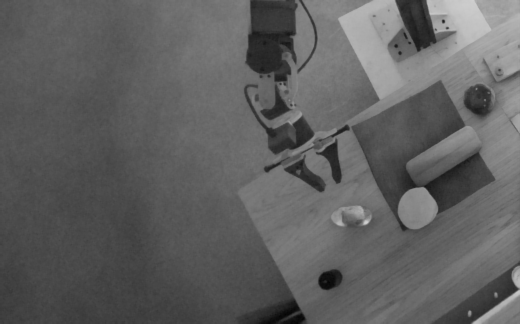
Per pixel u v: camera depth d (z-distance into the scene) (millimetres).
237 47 1968
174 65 1954
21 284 1782
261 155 1874
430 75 1156
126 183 1856
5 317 1759
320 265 1067
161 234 1815
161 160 1874
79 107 1921
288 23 950
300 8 2001
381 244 1075
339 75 1939
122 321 1752
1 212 1838
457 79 1153
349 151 1119
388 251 1072
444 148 1077
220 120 1905
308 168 1112
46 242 1813
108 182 1858
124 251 1803
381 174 1106
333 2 2005
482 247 1072
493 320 394
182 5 2008
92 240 1813
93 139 1893
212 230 1817
